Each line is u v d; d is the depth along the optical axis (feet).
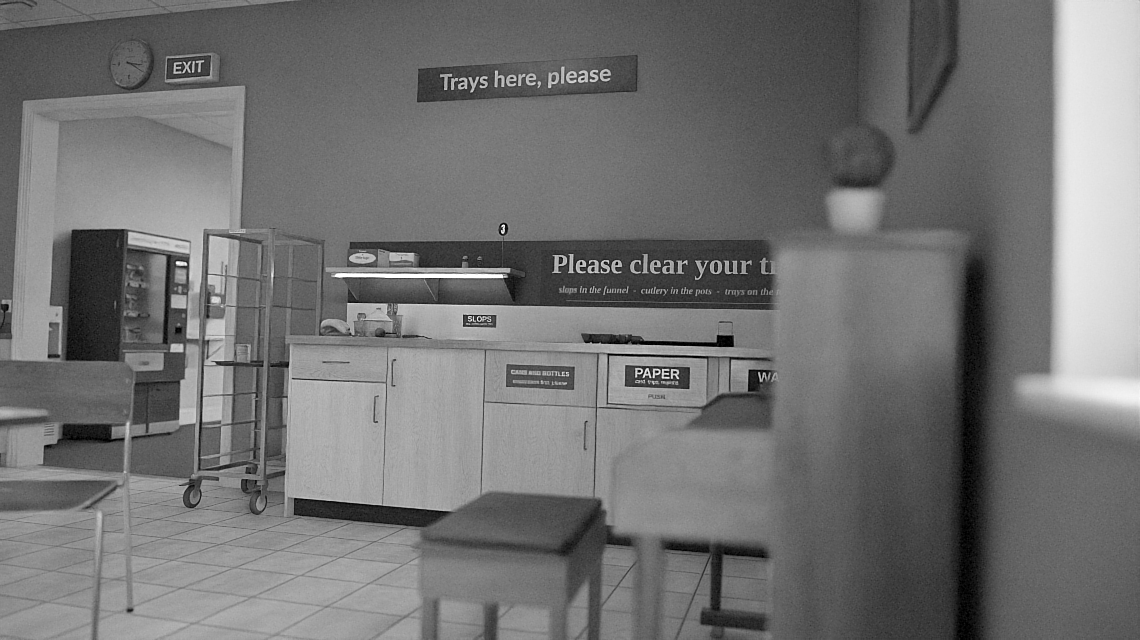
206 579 10.282
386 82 16.082
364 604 9.520
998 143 4.106
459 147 15.643
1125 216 3.057
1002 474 3.898
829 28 14.002
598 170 14.941
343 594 9.868
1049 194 3.259
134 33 17.661
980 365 4.414
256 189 16.741
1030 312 3.494
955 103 5.252
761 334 13.970
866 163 4.706
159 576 10.336
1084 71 3.109
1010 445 3.768
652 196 14.674
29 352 18.309
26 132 18.255
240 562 11.112
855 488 4.195
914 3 6.847
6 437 18.077
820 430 4.249
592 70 15.015
